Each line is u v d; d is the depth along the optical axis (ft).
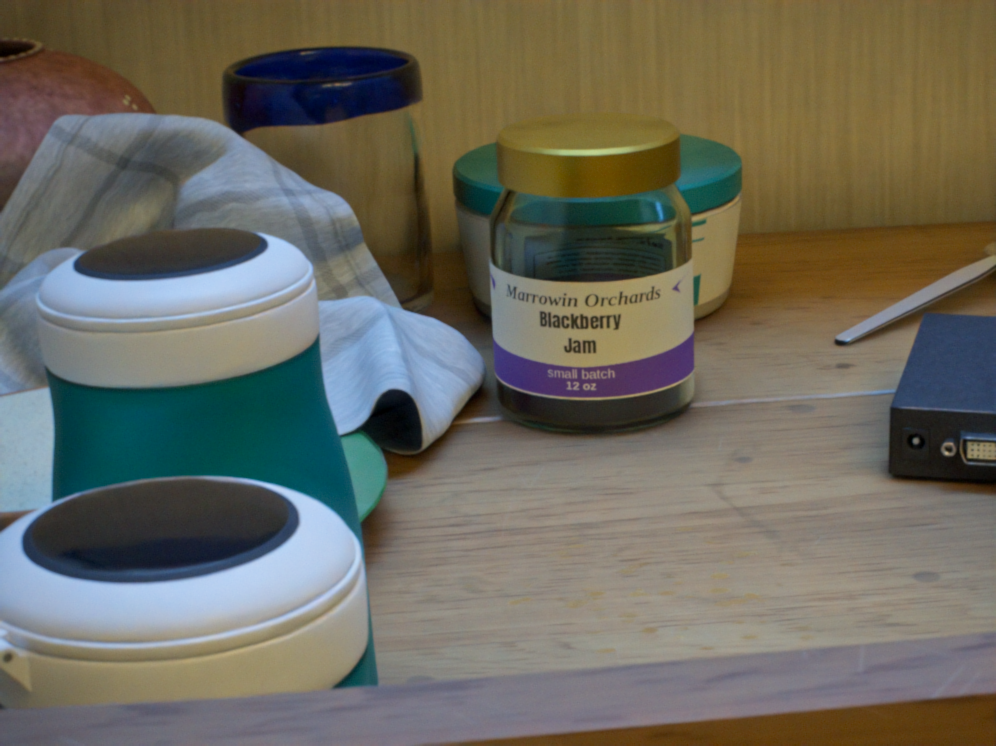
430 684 0.997
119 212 2.864
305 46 3.335
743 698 0.979
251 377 1.810
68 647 1.225
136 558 1.261
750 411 2.748
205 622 1.229
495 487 2.534
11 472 2.290
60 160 2.758
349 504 1.927
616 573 2.306
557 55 3.395
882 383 2.834
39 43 2.950
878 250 3.399
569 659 2.124
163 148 2.817
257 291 1.800
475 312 3.148
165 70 3.317
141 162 2.818
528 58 3.391
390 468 2.595
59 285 1.818
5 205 2.753
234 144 2.805
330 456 1.898
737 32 3.422
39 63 2.880
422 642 2.164
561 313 2.622
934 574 2.286
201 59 3.319
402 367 2.567
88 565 1.256
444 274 3.327
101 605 1.230
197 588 1.241
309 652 1.268
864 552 2.342
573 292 2.609
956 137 3.534
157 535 1.286
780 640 2.152
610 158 2.566
